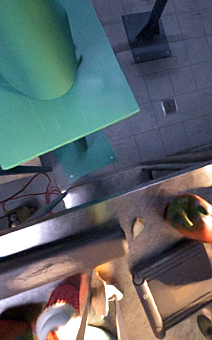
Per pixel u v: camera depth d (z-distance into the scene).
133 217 0.231
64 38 0.186
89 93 0.255
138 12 1.198
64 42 0.189
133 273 0.230
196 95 1.263
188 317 0.242
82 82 0.254
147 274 0.217
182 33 1.255
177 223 0.191
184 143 1.237
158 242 0.237
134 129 1.173
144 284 0.206
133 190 0.234
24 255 0.202
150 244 0.235
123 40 1.174
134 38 1.175
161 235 0.238
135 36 1.177
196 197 0.192
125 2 1.183
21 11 0.124
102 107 0.258
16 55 0.161
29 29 0.140
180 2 1.257
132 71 1.180
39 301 0.208
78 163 1.088
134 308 0.229
